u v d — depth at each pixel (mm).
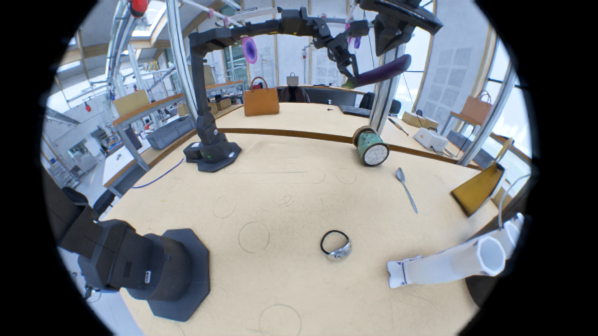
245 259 170
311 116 811
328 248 183
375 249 160
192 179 343
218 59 4823
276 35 3694
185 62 428
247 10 597
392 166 353
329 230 213
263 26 179
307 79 4869
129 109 305
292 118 779
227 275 140
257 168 384
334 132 587
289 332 66
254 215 251
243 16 637
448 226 122
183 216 228
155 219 201
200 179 344
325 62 4115
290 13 150
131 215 183
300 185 320
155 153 530
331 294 112
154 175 355
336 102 3173
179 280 88
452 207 153
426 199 212
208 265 145
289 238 207
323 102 3294
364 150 328
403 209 213
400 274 94
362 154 338
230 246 188
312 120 739
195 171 377
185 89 508
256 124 718
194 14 2605
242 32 182
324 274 143
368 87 4204
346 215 236
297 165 388
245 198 289
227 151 423
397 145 480
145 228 170
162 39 2966
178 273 95
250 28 176
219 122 845
